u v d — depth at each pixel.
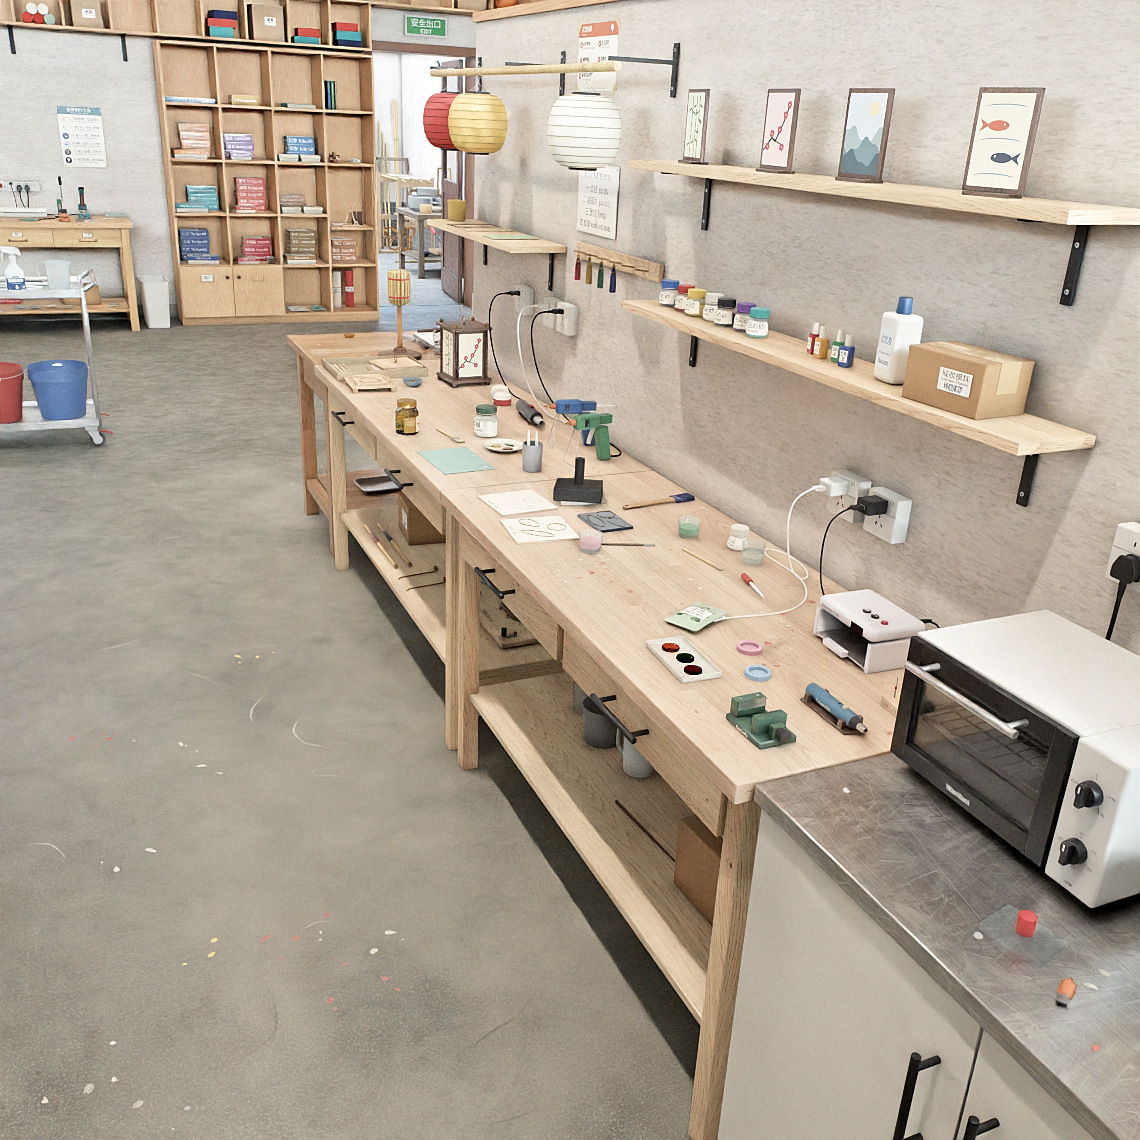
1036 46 1.701
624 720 1.985
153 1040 2.116
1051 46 1.676
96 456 5.483
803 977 1.560
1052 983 1.247
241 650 3.623
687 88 2.622
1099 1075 1.128
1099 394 1.670
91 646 3.603
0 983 2.235
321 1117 1.972
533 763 2.638
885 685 1.895
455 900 2.525
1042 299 1.746
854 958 1.442
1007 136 1.669
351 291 9.361
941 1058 1.306
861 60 2.062
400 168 14.040
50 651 3.559
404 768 3.019
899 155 1.999
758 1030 1.696
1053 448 1.652
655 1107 2.023
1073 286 1.681
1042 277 1.741
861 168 1.973
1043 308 1.746
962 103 1.849
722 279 2.582
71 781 2.895
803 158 2.253
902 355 1.926
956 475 1.963
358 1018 2.188
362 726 3.213
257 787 2.905
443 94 3.586
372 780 2.959
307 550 4.459
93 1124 1.940
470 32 9.123
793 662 1.960
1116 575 1.614
